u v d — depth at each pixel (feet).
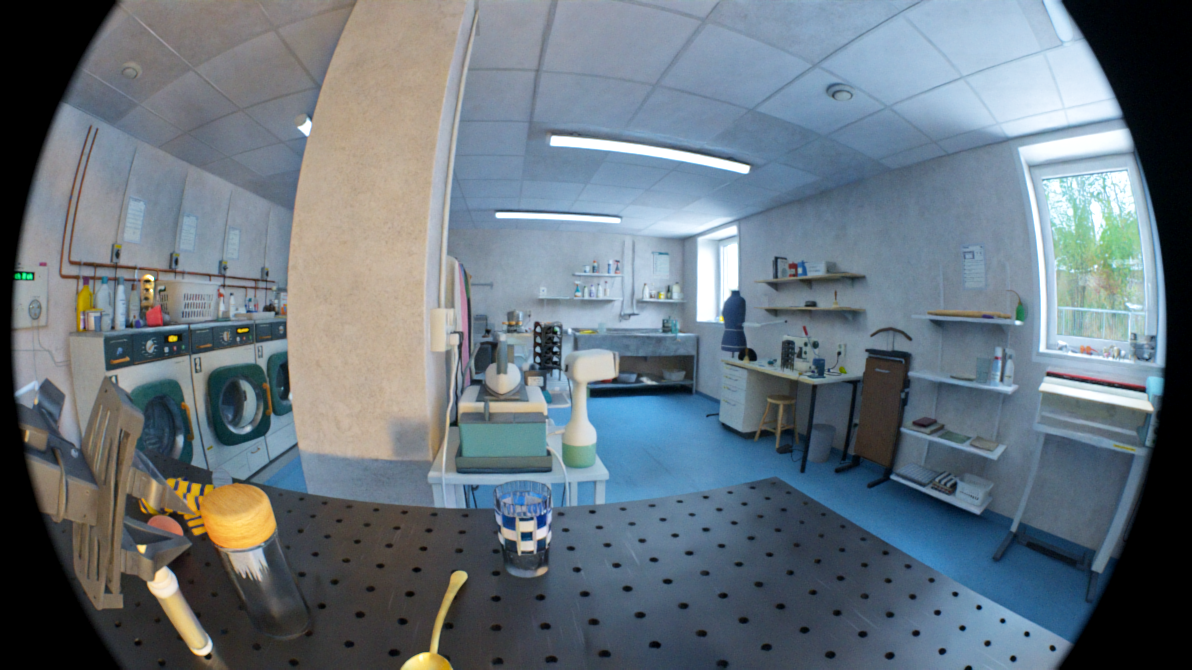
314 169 2.822
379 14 2.756
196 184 5.395
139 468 0.280
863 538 1.331
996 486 3.862
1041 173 2.810
